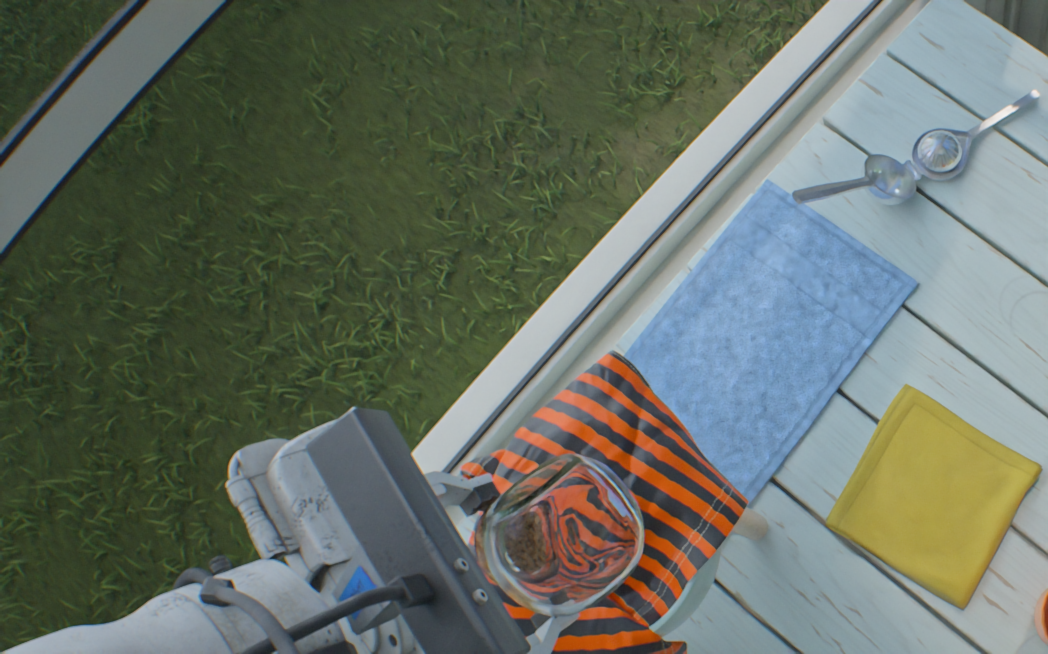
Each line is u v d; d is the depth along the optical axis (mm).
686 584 719
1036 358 932
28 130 415
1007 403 921
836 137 995
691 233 1099
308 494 449
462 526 895
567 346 1034
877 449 905
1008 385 935
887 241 965
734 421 915
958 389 925
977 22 1030
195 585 380
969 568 872
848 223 970
